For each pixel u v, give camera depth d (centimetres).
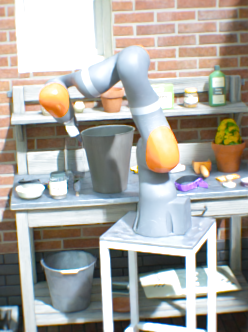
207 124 460.3
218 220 475.5
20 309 480.5
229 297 444.3
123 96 452.6
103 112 439.7
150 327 420.6
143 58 355.4
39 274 475.6
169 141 365.1
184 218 375.5
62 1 455.6
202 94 455.7
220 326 460.3
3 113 449.6
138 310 433.9
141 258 478.2
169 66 450.0
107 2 449.7
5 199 462.4
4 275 474.4
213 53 450.0
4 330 447.0
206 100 456.6
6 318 461.0
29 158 449.0
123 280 471.5
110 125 425.2
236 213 417.5
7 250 470.2
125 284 454.0
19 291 477.4
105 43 455.5
